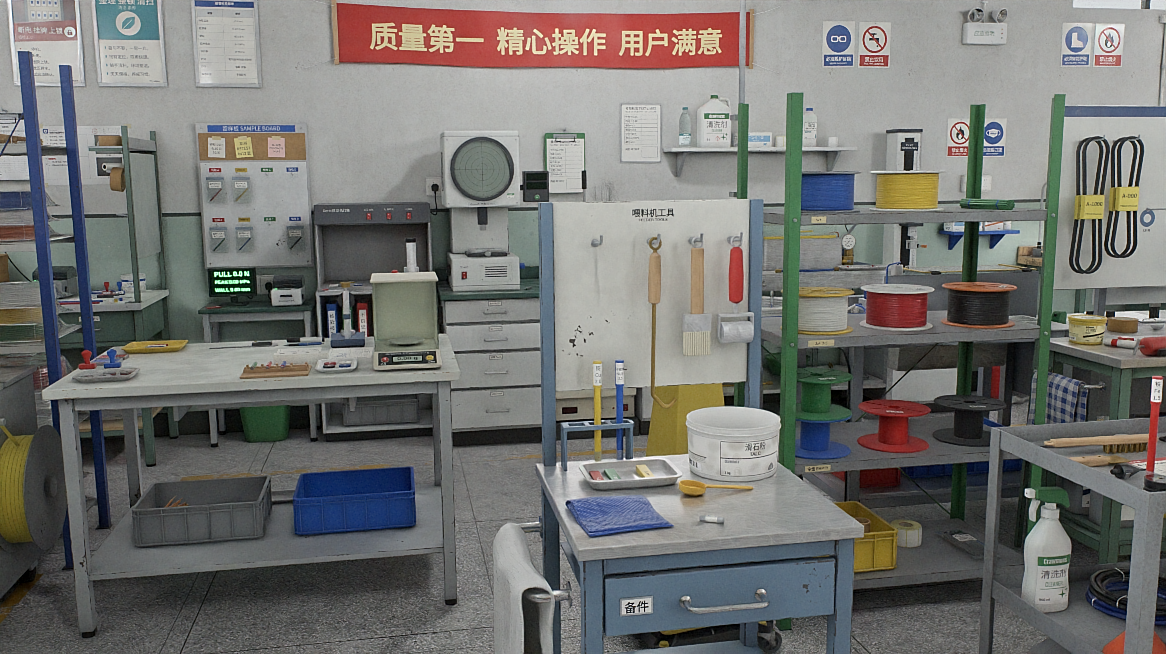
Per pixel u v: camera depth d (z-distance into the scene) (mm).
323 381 2985
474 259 4944
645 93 5556
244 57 5125
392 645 2932
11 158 4964
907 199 2956
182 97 5103
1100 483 1728
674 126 5615
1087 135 3330
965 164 5990
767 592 1514
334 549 3157
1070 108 3303
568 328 1820
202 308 5042
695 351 1830
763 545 1492
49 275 3375
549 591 1500
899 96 5845
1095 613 1975
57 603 3245
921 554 3225
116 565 3043
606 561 1459
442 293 4906
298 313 5095
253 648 2922
